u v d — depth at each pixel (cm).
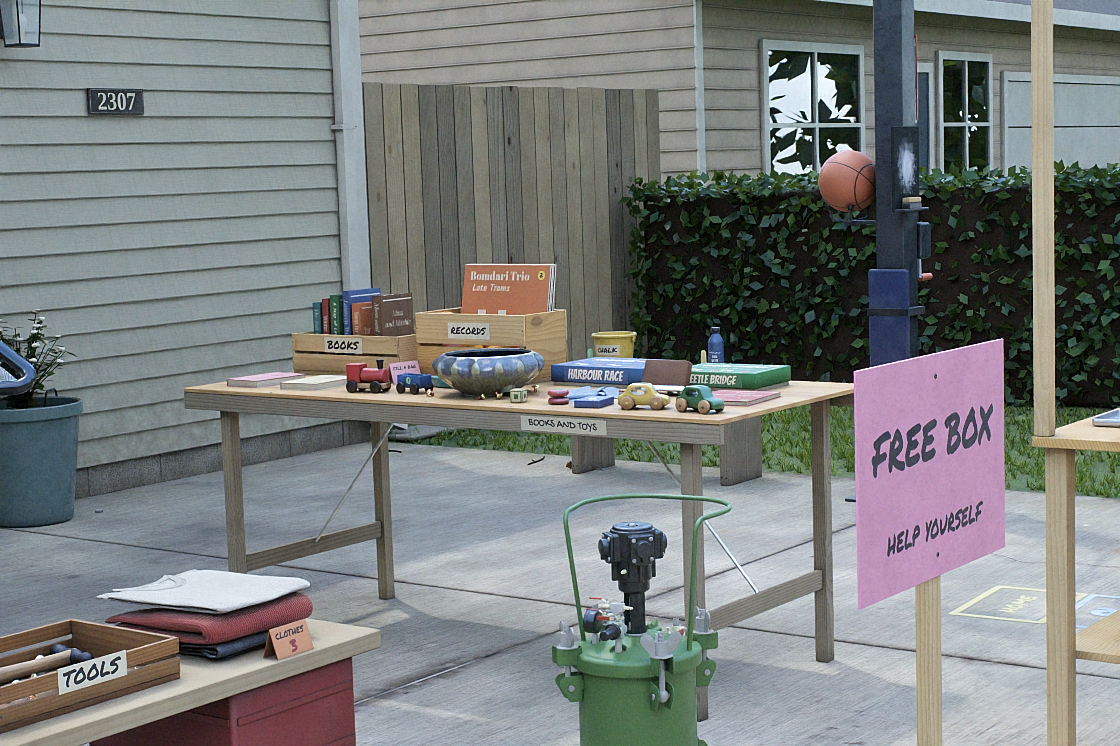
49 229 798.1
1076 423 388.1
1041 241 367.4
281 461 902.6
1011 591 584.4
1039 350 370.0
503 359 494.5
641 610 386.5
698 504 454.5
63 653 355.0
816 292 1077.5
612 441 855.1
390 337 552.4
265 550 559.8
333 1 921.5
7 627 582.2
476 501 775.5
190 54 855.8
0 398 760.4
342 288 941.3
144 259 839.3
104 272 821.0
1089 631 393.3
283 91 902.3
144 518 762.5
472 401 493.2
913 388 249.0
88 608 604.5
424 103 1021.8
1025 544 653.6
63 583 643.6
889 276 733.5
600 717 381.7
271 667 356.9
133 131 831.3
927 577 254.4
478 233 1062.3
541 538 693.4
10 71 779.0
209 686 344.5
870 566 241.2
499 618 572.1
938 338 1041.1
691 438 446.7
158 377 848.8
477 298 554.4
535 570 638.6
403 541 696.6
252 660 360.2
